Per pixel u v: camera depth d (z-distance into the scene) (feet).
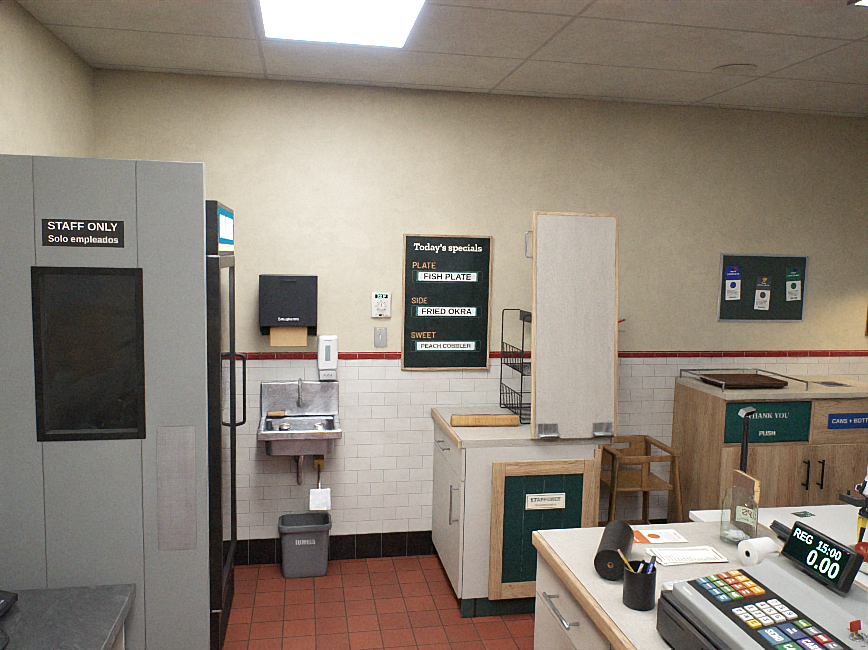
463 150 13.034
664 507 14.544
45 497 6.166
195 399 6.305
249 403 12.819
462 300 13.279
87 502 6.233
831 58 10.328
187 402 6.296
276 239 12.603
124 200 6.028
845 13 8.457
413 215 12.995
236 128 12.287
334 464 13.217
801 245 14.478
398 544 13.583
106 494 6.255
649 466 13.772
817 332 14.756
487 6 8.480
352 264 12.889
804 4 8.191
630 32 9.339
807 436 13.018
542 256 11.104
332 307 12.906
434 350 13.270
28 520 6.160
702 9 8.426
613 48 10.066
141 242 6.087
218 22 9.291
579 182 13.495
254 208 12.481
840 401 13.051
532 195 13.357
